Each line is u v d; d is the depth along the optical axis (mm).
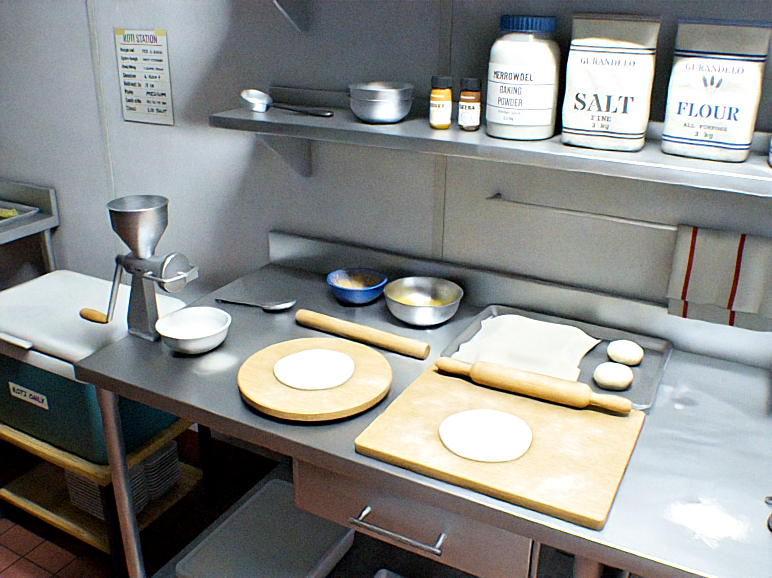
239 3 2003
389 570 1967
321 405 1411
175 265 1644
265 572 1852
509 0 1656
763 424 1415
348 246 2068
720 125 1367
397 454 1282
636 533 1129
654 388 1499
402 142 1601
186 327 1754
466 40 1735
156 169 2361
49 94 2491
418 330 1799
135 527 1811
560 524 1150
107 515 2106
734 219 1580
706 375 1598
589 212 1678
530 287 1839
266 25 1985
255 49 2028
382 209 2003
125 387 1556
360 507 1346
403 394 1471
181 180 2324
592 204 1722
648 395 1505
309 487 1394
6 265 2949
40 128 2572
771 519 1142
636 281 1731
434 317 1769
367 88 1792
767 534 1123
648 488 1233
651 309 1708
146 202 1712
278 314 1879
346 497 1355
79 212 2617
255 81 2063
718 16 1465
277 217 2187
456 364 1519
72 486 2271
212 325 1760
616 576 1955
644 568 1090
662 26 1522
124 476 1744
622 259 1730
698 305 1636
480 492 1217
